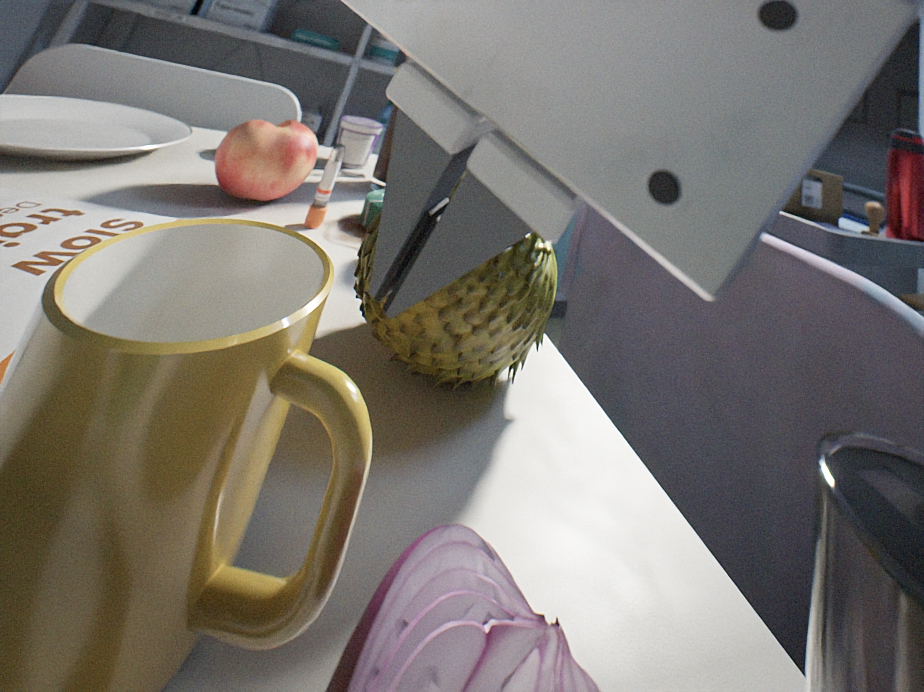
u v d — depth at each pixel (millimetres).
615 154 78
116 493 93
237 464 110
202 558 105
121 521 93
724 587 162
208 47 1563
